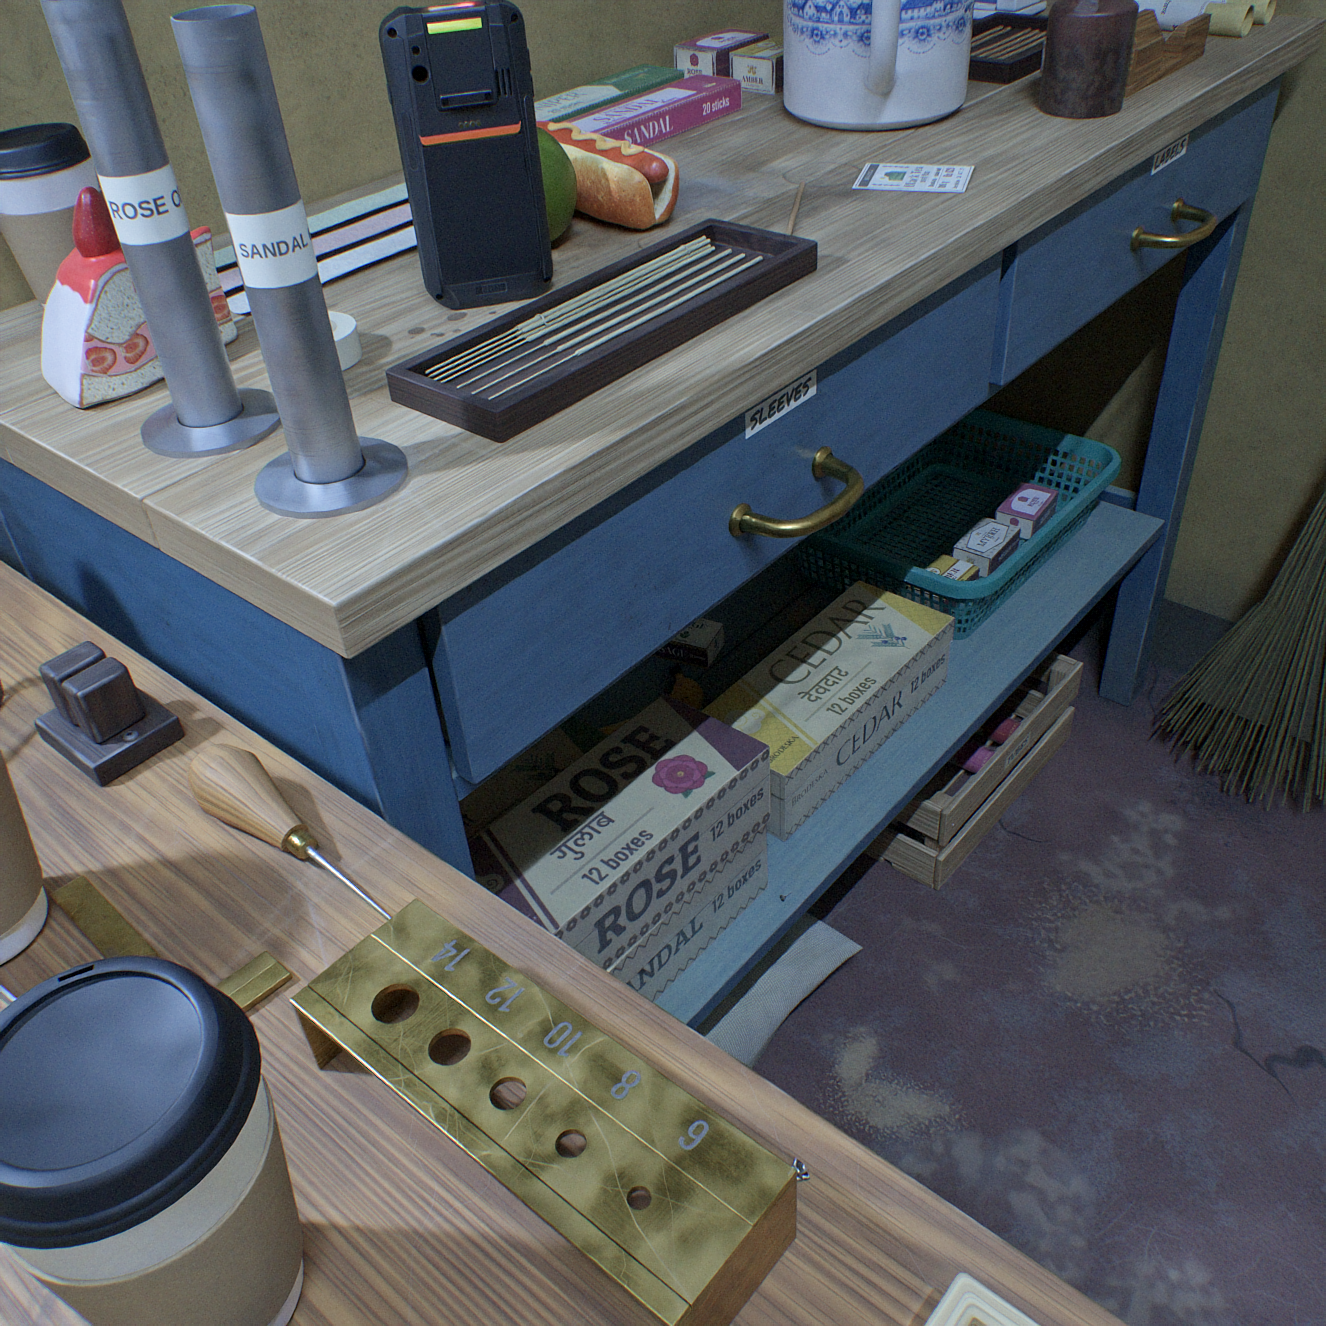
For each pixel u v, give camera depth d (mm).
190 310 591
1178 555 1660
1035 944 1393
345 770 615
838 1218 341
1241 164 1193
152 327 595
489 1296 330
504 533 566
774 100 1078
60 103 775
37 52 754
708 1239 303
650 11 1127
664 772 970
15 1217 248
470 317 734
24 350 736
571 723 1153
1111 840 1509
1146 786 1578
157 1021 277
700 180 914
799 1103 369
